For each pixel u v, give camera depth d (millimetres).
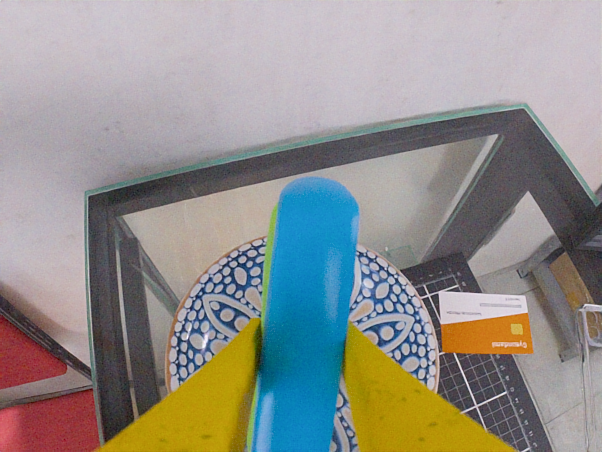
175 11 282
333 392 120
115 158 392
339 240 120
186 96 357
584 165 785
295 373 117
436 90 451
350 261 121
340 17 332
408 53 390
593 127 646
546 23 394
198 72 339
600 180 907
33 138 333
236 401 85
